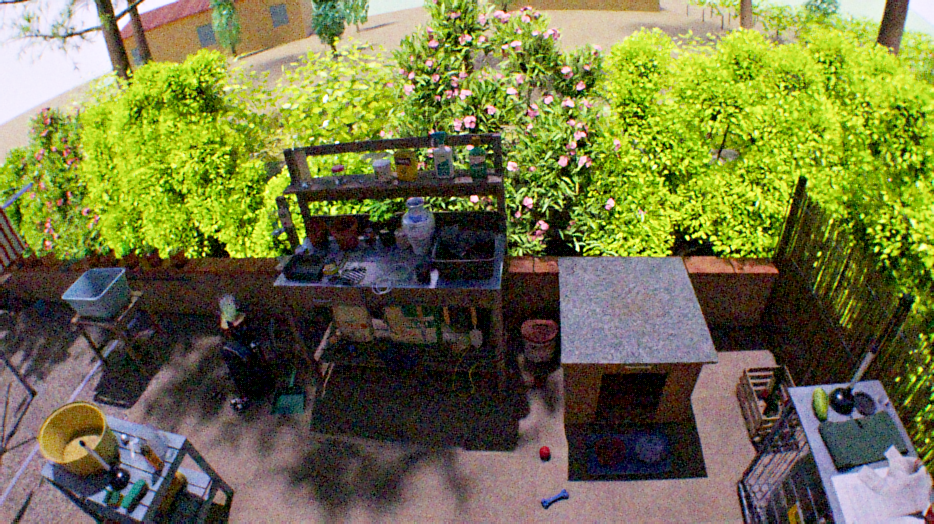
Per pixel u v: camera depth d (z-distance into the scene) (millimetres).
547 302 3003
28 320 3817
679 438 2302
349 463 2410
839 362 1887
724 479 2044
